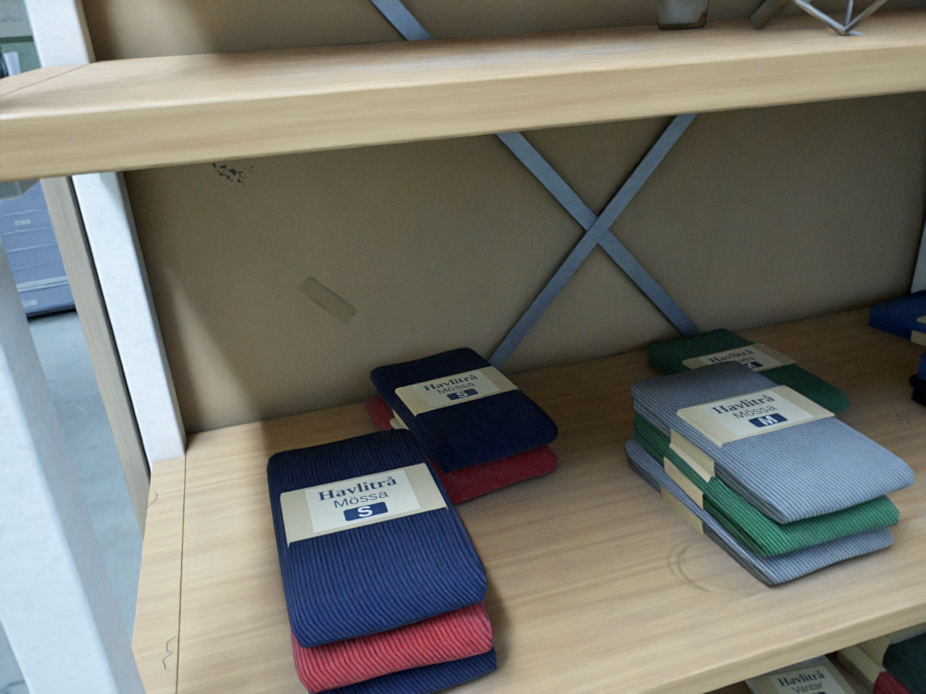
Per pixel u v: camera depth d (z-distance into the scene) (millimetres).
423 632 443
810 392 740
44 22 574
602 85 305
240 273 745
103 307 707
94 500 2174
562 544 592
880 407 760
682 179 852
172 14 642
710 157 852
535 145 785
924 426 723
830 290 983
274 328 777
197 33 653
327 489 524
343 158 731
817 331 937
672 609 524
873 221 959
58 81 397
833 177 914
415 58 423
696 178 857
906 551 565
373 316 805
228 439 768
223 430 786
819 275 967
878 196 946
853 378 819
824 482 509
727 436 560
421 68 345
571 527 611
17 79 435
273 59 497
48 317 3590
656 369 859
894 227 974
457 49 494
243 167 707
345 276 778
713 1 781
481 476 642
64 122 254
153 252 713
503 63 348
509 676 479
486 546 595
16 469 293
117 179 633
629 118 315
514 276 837
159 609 550
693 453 582
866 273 990
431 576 444
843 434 558
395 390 723
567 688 468
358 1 681
